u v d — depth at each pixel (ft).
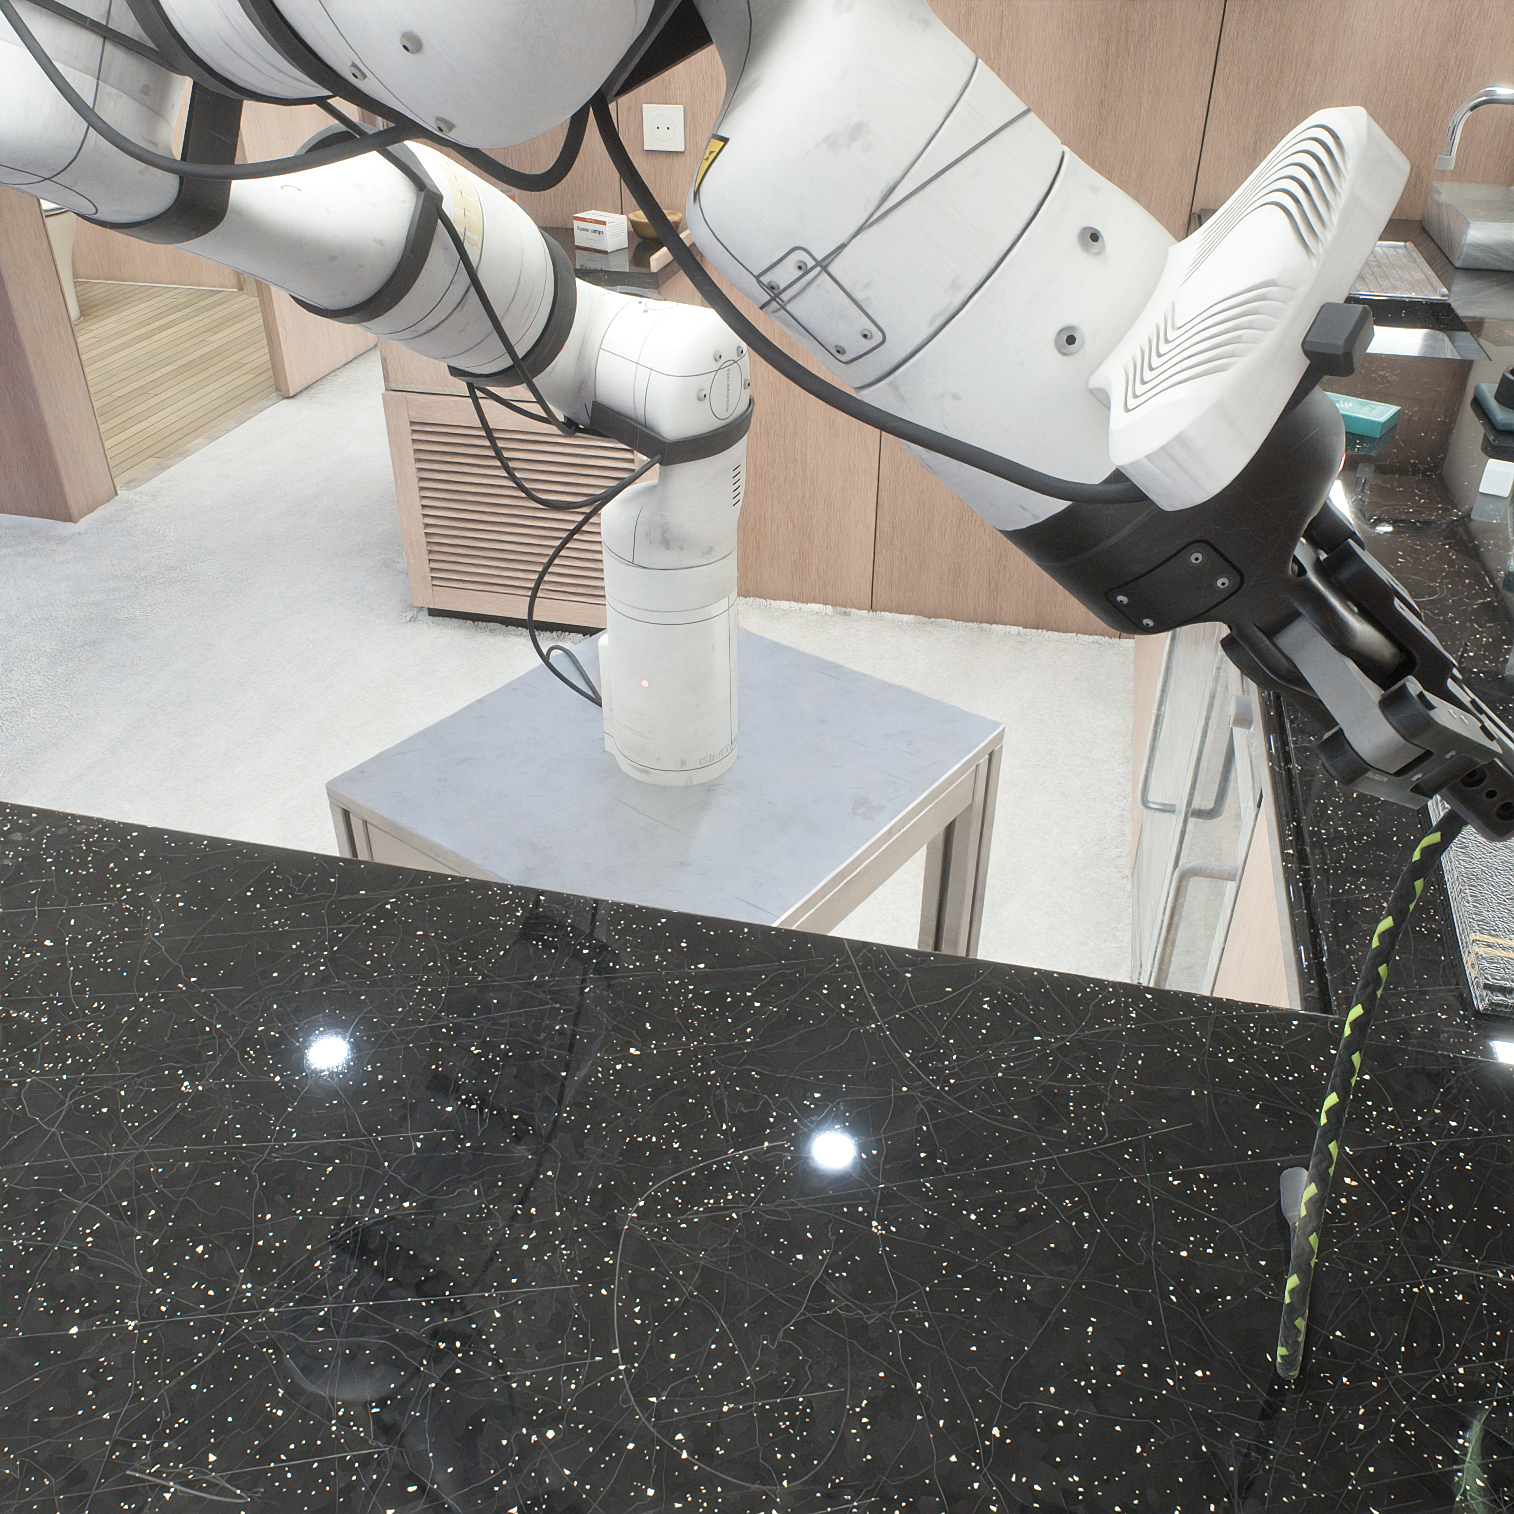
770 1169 1.784
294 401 14.422
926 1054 1.959
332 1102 1.879
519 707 3.511
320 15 0.875
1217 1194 1.751
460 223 2.070
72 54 1.504
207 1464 1.449
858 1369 1.544
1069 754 8.646
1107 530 1.003
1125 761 8.579
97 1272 1.648
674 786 3.208
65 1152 1.804
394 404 9.139
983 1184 1.764
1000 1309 1.609
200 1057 1.950
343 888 2.277
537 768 3.272
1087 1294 1.627
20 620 10.158
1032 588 9.874
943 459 1.018
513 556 9.565
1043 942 7.121
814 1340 1.575
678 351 2.646
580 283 2.683
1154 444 0.819
